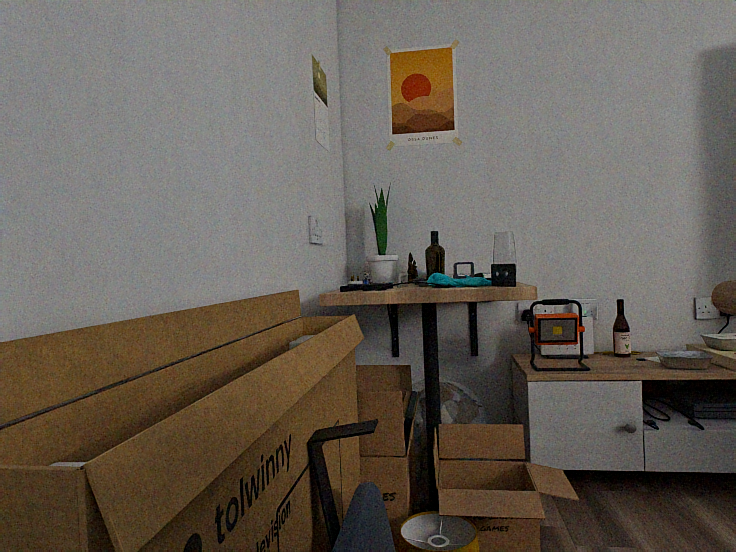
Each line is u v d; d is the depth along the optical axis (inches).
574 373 66.94
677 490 68.44
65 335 21.04
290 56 58.37
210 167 36.97
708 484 69.83
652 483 70.85
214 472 18.85
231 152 40.79
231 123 41.02
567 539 57.63
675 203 79.50
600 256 81.36
